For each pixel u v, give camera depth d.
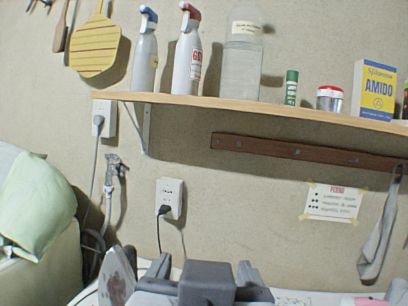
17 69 0.822
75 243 0.667
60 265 0.594
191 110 0.659
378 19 0.494
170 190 0.662
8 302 0.367
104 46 0.642
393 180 0.511
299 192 0.619
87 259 0.792
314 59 0.562
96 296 0.528
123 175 0.735
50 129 0.803
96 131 0.697
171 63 0.654
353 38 0.525
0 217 0.415
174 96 0.456
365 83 0.436
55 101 0.779
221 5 0.596
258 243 0.667
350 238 0.597
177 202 0.662
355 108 0.467
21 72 0.816
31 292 0.462
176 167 0.693
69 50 0.736
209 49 0.623
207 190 0.680
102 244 0.747
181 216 0.712
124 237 0.782
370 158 0.541
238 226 0.674
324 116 0.395
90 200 0.740
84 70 0.669
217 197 0.676
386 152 0.545
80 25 0.713
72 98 0.755
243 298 0.131
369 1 0.491
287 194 0.627
